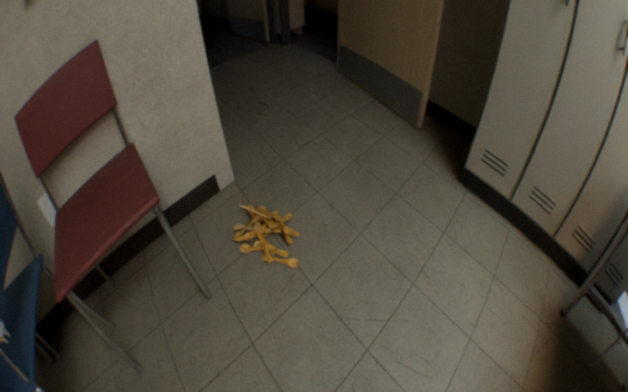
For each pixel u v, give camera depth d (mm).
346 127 1623
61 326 703
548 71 672
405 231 1101
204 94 994
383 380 725
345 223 1138
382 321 853
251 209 1110
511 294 860
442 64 1479
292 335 830
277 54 2575
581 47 504
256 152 1477
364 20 1674
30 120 388
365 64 1844
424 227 1110
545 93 717
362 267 997
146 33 698
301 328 846
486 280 917
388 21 1485
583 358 579
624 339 382
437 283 932
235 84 2126
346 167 1376
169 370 716
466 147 1500
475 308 848
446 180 1304
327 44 2749
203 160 1129
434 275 956
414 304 886
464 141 1542
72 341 680
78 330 723
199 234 1103
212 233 1107
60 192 616
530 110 801
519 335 745
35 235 536
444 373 715
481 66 1268
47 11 339
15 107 337
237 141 1557
